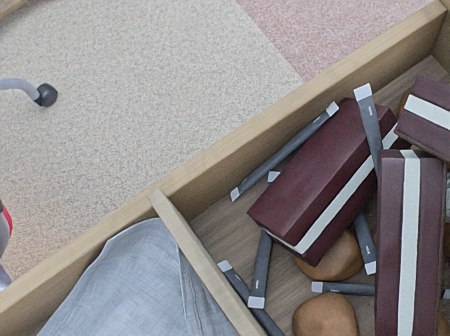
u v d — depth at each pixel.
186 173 0.378
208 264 0.331
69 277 0.373
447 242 0.422
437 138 0.324
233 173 0.418
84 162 1.257
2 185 1.236
